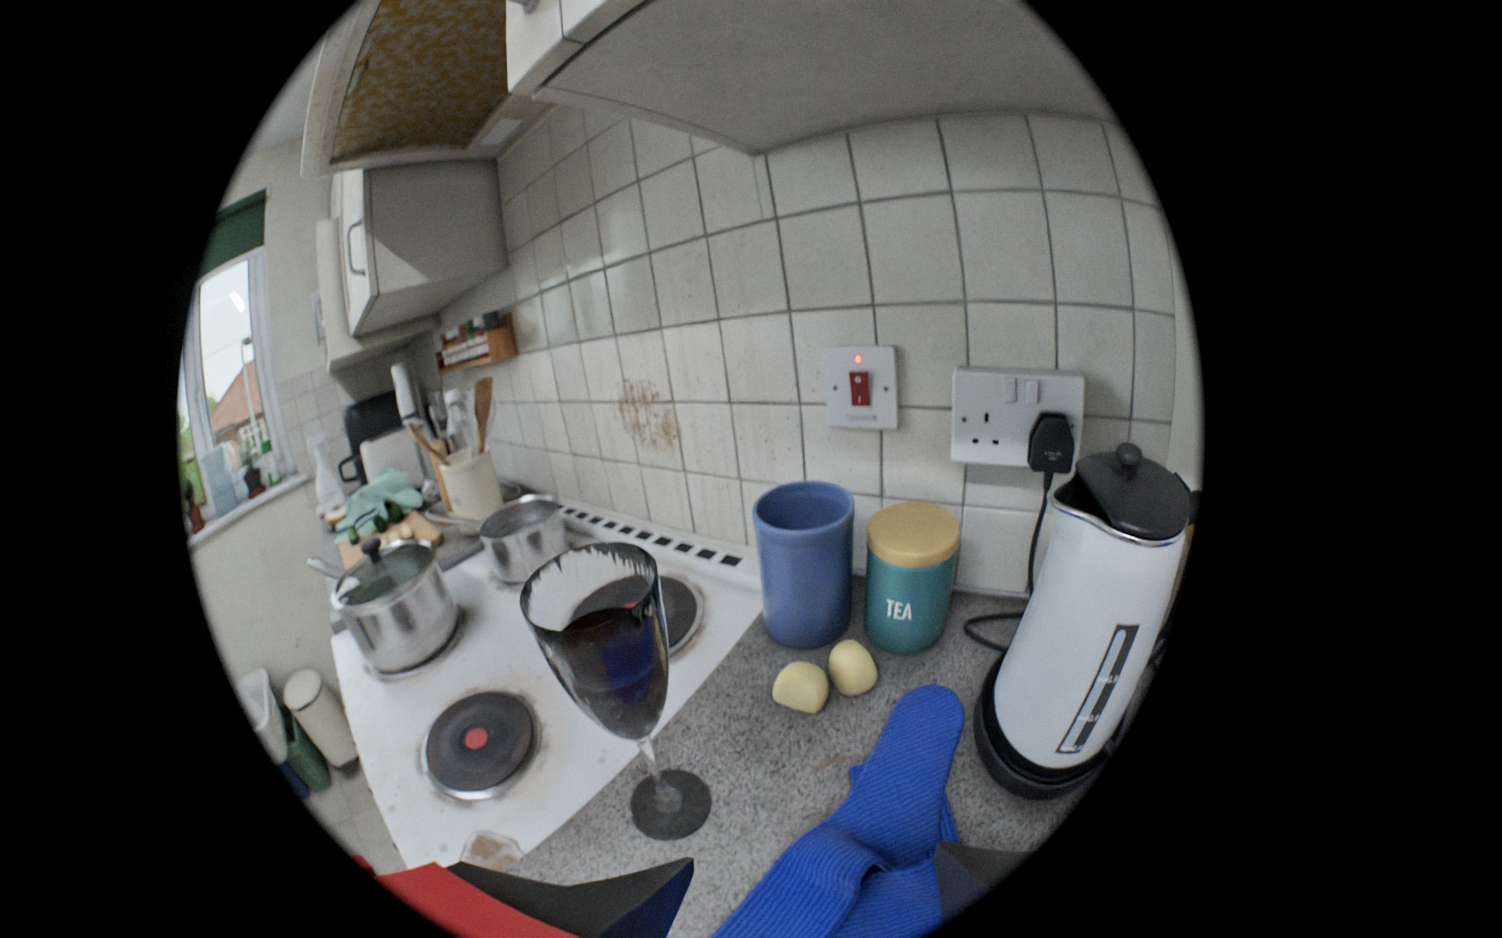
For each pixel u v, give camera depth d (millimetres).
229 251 704
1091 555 156
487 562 732
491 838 235
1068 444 262
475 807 266
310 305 1115
